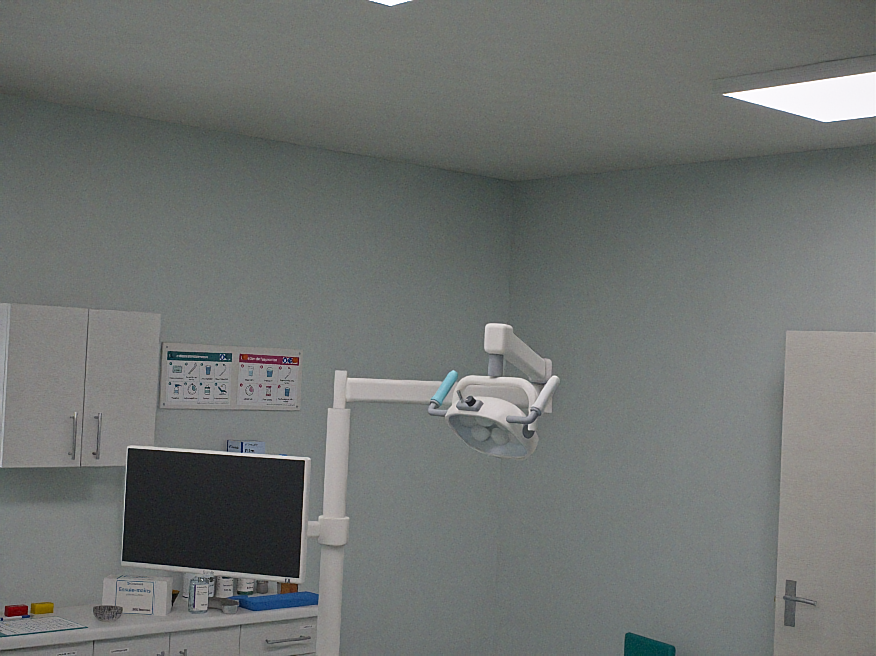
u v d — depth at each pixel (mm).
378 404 6029
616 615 5927
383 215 6036
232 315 5527
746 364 5477
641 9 3356
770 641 5323
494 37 3711
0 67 4423
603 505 6017
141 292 5256
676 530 5702
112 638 4729
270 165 5641
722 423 5552
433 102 4675
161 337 5316
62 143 5036
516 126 5065
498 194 6495
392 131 5302
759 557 5382
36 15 3703
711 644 5536
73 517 5081
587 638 6048
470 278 6383
